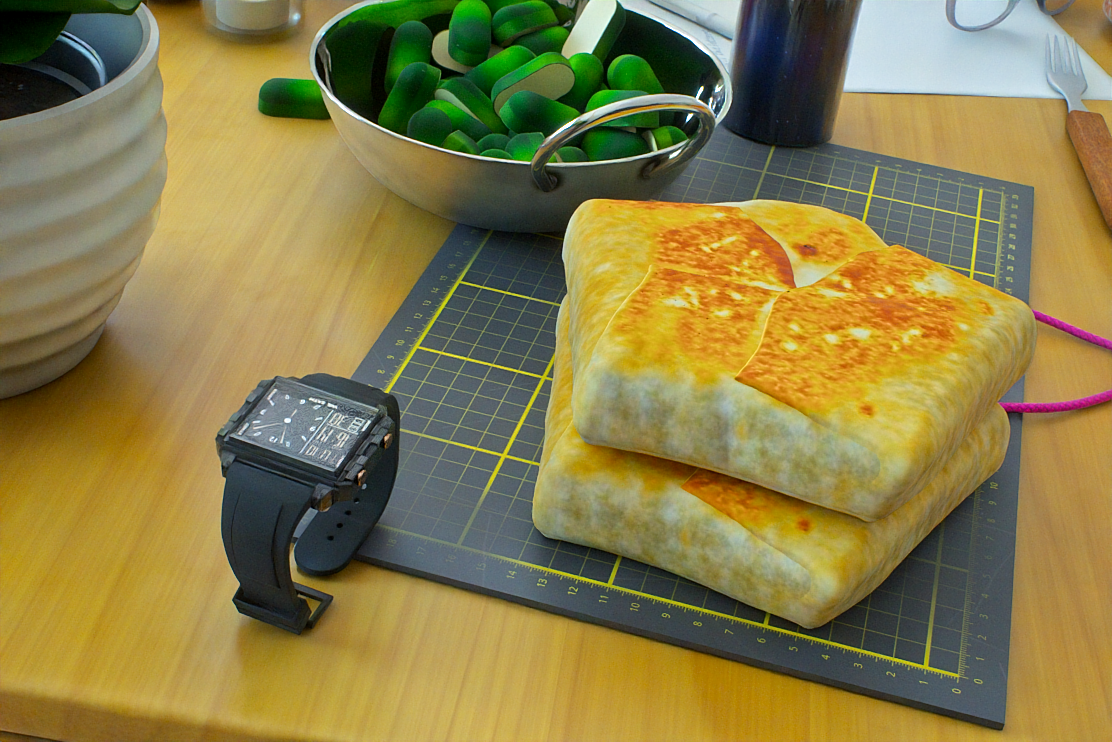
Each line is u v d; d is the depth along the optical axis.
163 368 0.567
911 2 0.937
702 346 0.474
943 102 0.824
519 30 0.705
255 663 0.455
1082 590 0.516
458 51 0.699
